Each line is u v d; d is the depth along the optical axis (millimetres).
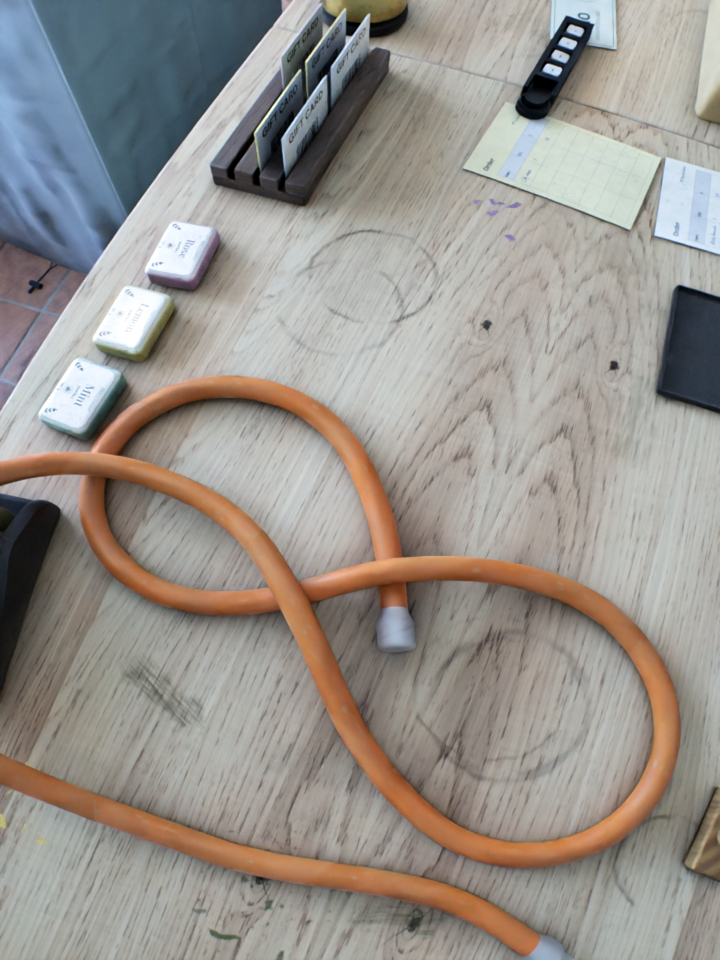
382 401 484
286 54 509
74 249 1420
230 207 531
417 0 624
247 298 505
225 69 1174
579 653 436
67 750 404
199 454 467
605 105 588
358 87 546
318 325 501
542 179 551
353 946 375
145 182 1171
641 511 467
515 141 564
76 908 374
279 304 505
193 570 442
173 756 406
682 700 429
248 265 514
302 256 519
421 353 497
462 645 435
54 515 438
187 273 488
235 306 503
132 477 432
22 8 766
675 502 470
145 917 375
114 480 458
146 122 1072
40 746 403
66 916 373
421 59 597
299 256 519
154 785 400
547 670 432
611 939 381
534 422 484
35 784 362
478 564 420
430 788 407
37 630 426
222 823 395
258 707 418
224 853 375
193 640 429
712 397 494
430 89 583
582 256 531
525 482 470
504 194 547
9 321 1510
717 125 588
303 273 514
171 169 542
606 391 494
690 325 512
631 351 506
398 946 376
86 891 378
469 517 461
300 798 402
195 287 500
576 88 593
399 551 438
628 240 538
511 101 583
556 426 484
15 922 370
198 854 373
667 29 629
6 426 467
